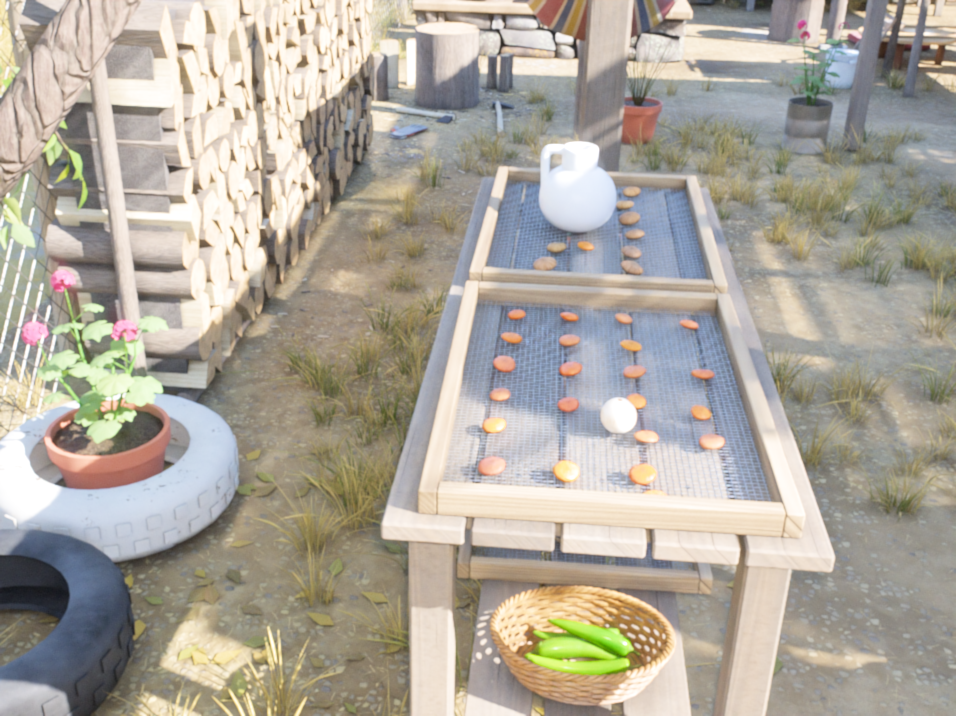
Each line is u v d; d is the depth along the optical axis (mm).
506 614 1697
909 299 3763
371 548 2405
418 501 1241
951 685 2062
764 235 4308
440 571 1368
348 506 2491
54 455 2382
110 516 2263
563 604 1744
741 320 1763
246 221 3226
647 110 5430
